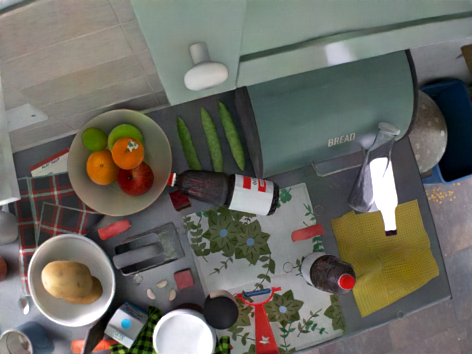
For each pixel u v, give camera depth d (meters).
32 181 0.866
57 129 0.840
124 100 0.802
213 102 0.914
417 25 0.313
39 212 0.861
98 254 0.836
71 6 0.431
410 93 0.787
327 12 0.262
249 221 0.885
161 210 0.880
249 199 0.814
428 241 0.883
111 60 0.606
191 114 0.908
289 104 0.755
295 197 0.896
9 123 0.677
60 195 0.864
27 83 0.582
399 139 0.908
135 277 0.860
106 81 0.679
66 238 0.797
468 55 1.083
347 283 0.653
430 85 1.457
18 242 0.854
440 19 0.315
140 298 0.855
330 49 0.321
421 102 1.247
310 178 0.904
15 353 0.776
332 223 0.884
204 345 0.714
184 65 0.274
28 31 0.448
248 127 0.798
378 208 0.904
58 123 0.806
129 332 0.752
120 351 0.810
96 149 0.803
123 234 0.869
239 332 0.855
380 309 0.876
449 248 1.822
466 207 1.850
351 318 0.871
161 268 0.865
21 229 0.839
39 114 0.698
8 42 0.454
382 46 0.346
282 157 0.811
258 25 0.256
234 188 0.810
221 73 0.240
